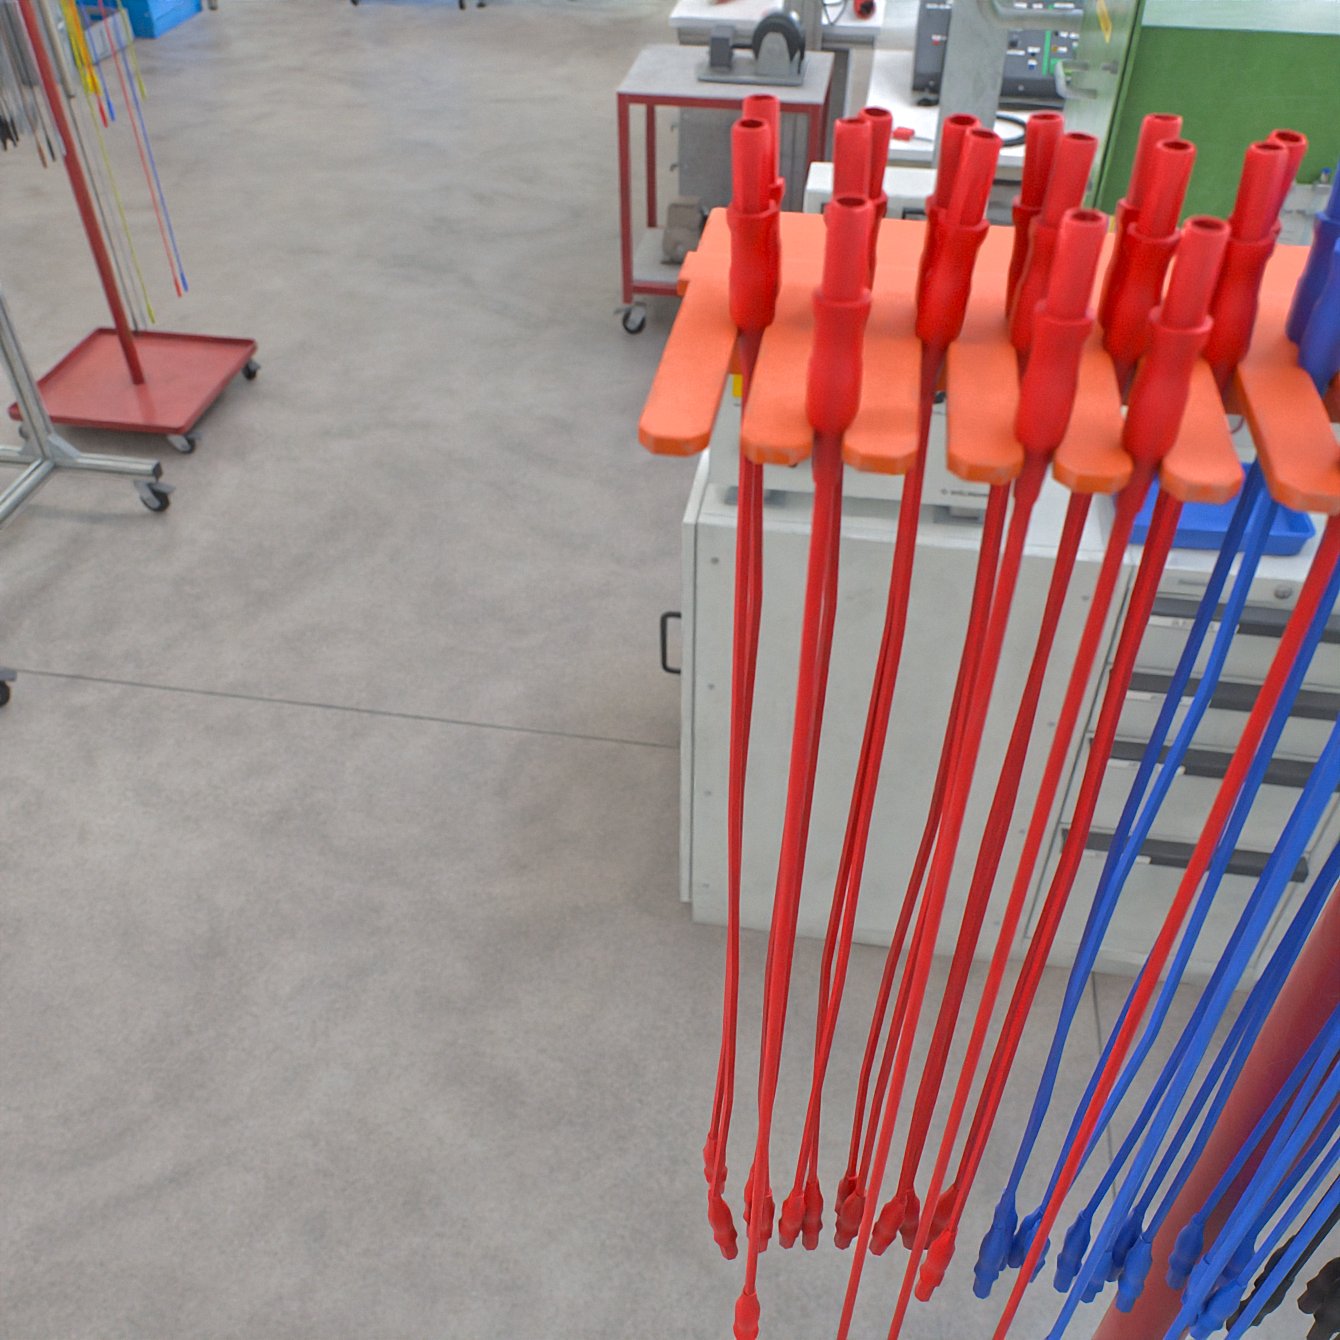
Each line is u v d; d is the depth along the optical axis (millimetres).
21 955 2196
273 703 2676
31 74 5694
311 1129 1955
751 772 1977
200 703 2676
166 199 4745
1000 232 329
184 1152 1927
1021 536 258
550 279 4235
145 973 2169
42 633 2847
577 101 5602
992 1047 2066
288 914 2263
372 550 3086
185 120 5401
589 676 2743
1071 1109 1984
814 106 3408
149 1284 1780
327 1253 1813
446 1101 1991
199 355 3664
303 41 6272
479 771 2529
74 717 2643
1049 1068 450
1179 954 393
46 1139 1942
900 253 319
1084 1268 455
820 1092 477
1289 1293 1776
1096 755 352
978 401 256
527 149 5152
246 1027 2090
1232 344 264
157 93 5667
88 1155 1923
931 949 350
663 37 6341
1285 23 1488
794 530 1671
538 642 2828
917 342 275
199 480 3316
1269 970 419
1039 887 2048
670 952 2204
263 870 2338
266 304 4089
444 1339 1727
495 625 2873
